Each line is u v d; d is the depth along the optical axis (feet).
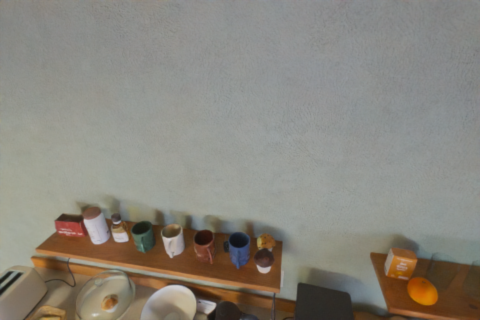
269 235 3.121
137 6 2.363
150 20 2.396
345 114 2.427
